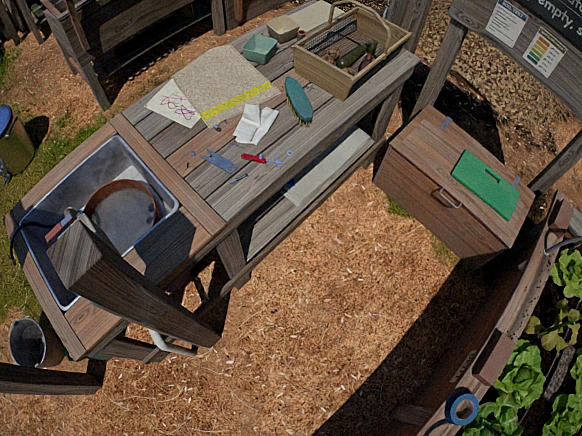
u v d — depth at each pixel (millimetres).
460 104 2442
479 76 2482
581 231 1343
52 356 1413
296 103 1147
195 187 1074
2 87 2494
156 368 1585
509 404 1018
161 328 918
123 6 1797
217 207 1046
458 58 2550
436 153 1705
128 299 655
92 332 859
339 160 1804
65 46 1920
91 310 887
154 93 1250
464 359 1377
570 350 1144
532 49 1159
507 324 1154
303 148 1147
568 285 1231
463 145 1742
